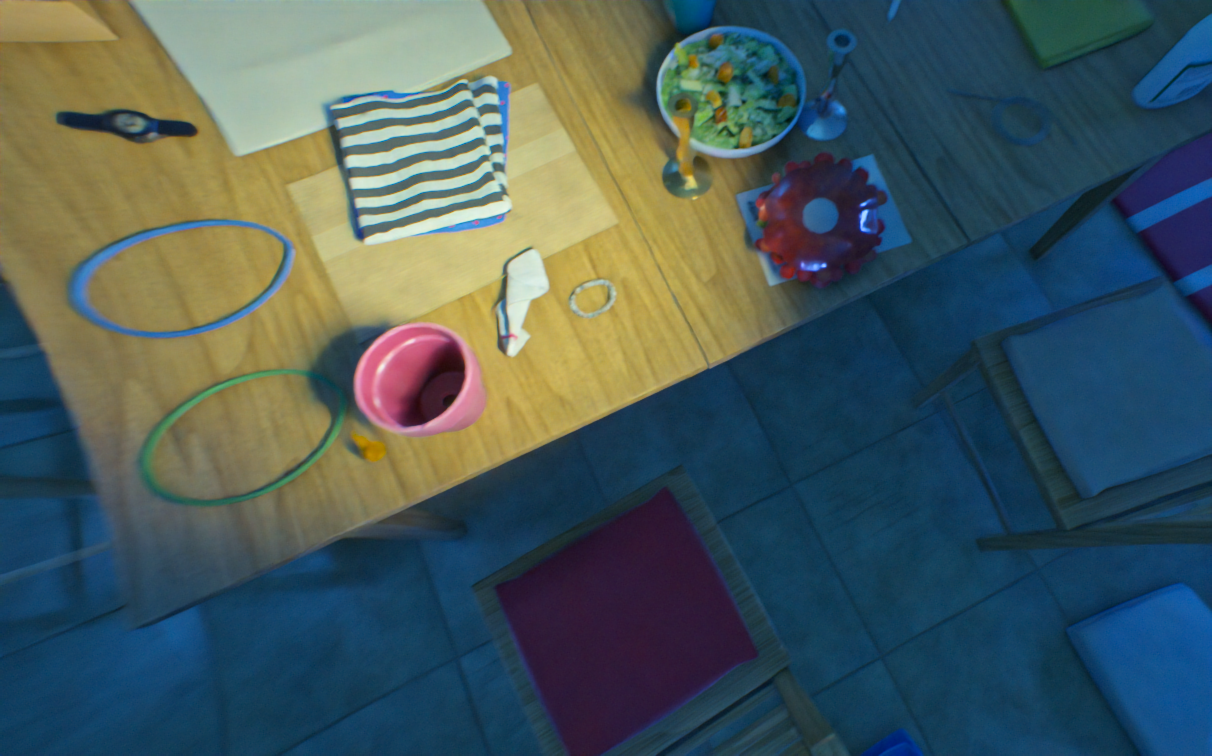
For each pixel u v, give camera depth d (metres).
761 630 1.088
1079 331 1.218
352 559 1.547
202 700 1.465
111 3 1.057
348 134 0.979
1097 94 1.065
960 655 1.511
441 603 1.522
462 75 1.053
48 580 1.539
